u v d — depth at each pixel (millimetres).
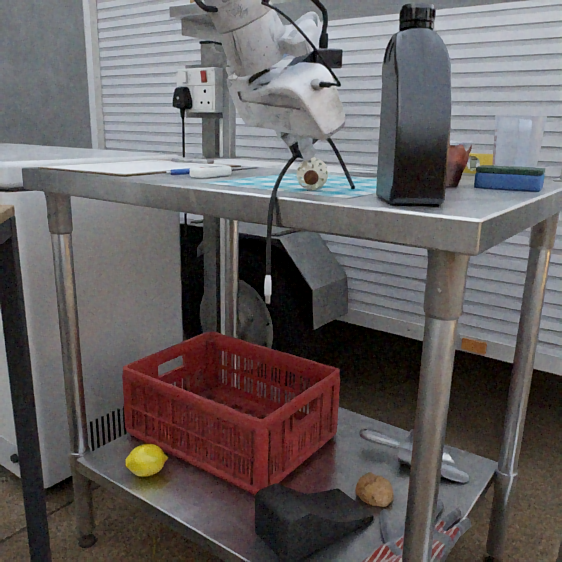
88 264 1401
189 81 1495
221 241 1614
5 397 1415
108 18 2242
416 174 641
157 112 2186
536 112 1401
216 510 1057
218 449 1133
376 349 2467
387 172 673
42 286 1310
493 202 705
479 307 1589
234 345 1439
